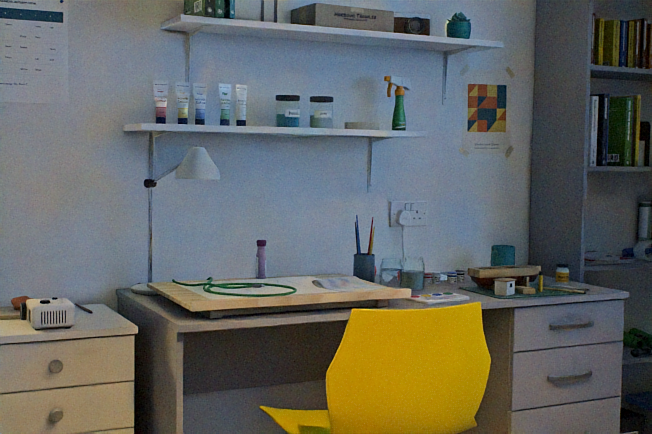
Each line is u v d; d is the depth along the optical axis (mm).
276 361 2814
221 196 2784
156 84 2555
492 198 3245
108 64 2603
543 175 3231
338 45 2929
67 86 2553
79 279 2607
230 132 2619
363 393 2019
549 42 3191
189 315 2230
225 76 2764
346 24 2728
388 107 3028
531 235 3295
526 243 3328
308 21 2711
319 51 2900
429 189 3123
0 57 2471
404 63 3044
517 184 3291
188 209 2740
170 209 2714
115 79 2615
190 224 2746
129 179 2653
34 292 2553
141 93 2652
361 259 2752
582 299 2650
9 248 2515
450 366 2087
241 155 2804
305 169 2906
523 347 2578
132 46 2631
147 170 2675
